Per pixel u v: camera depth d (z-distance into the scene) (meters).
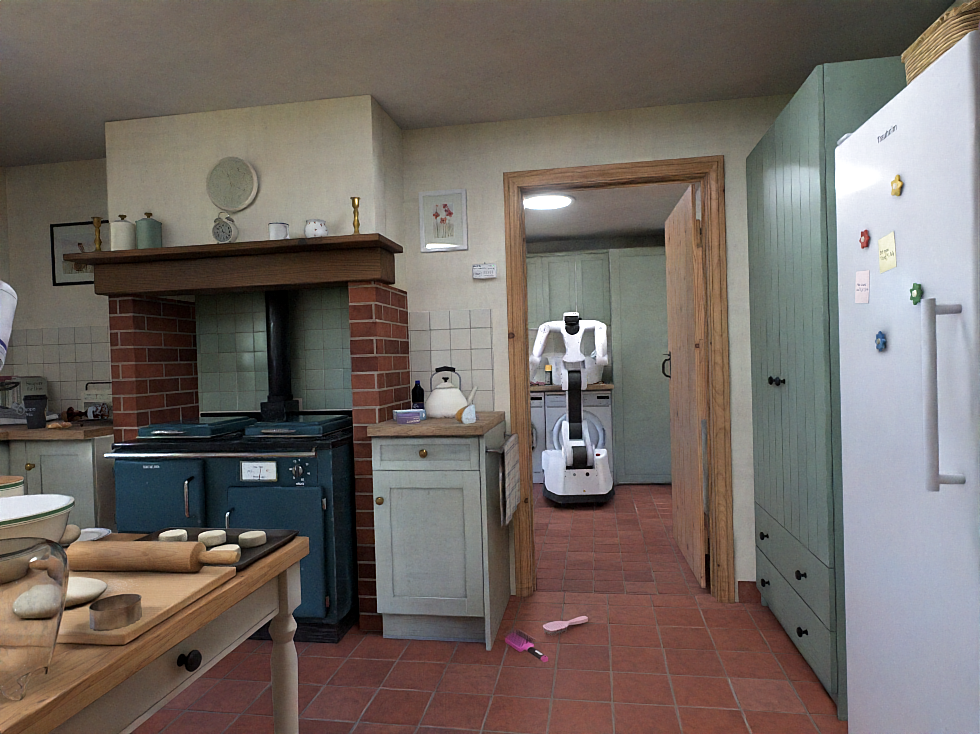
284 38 2.199
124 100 2.664
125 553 1.175
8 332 1.075
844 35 2.298
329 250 2.651
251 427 2.644
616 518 4.436
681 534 3.583
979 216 1.037
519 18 2.116
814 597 2.073
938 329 1.153
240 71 2.434
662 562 3.471
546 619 2.759
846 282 1.565
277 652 1.405
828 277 1.923
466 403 2.828
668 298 3.812
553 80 2.597
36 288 3.462
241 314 3.254
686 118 2.881
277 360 3.065
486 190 3.039
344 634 2.652
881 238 1.367
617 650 2.448
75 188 3.410
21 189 3.465
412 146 3.096
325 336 3.181
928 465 1.091
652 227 5.663
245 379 3.258
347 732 1.960
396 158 2.999
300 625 2.604
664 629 2.621
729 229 2.859
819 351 1.962
